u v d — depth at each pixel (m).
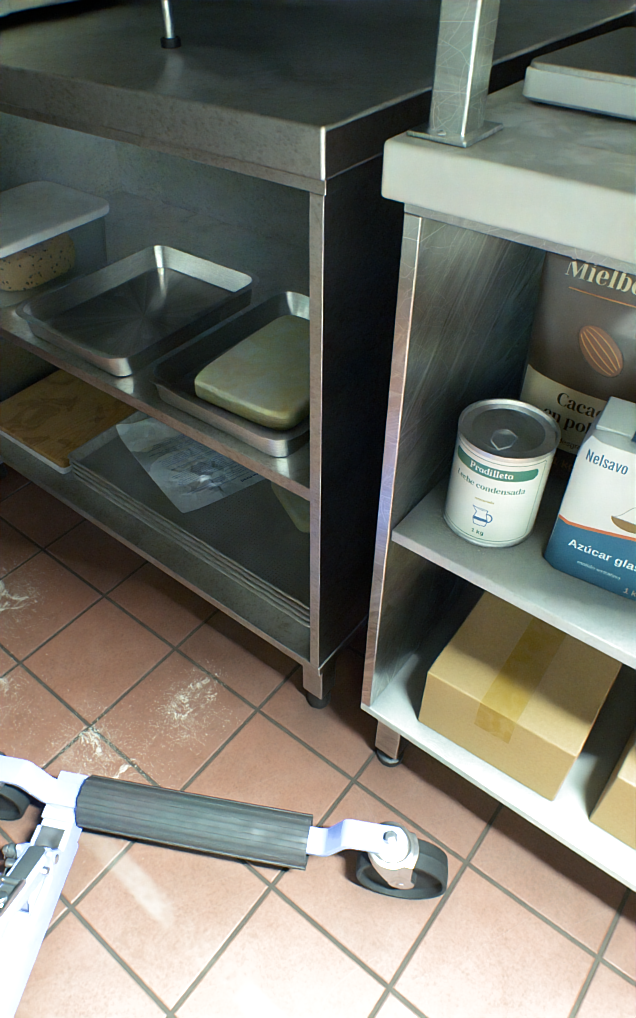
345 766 1.108
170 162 1.429
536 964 0.900
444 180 0.478
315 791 1.079
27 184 1.311
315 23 0.832
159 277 1.243
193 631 1.308
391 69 0.648
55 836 0.943
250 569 1.140
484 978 0.890
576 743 0.818
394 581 0.841
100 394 1.537
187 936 0.935
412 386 0.644
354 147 0.554
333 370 0.718
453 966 0.902
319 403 0.729
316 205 0.595
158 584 1.391
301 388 0.929
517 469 0.661
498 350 0.787
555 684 0.877
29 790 0.956
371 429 0.847
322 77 0.630
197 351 1.011
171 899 0.970
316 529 0.856
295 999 0.879
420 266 0.559
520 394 0.806
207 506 1.250
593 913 0.942
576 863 0.991
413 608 0.954
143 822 0.933
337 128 0.528
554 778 0.855
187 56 0.710
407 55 0.691
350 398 0.772
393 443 0.677
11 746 1.144
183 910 0.959
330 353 0.699
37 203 1.244
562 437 0.772
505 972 0.895
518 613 0.959
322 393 0.720
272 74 0.642
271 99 0.577
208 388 0.938
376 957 0.912
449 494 0.743
